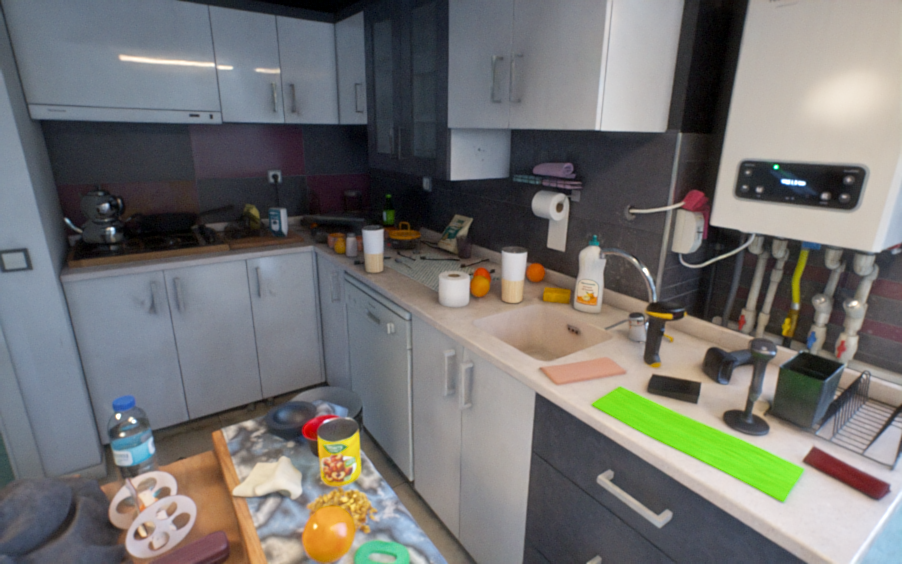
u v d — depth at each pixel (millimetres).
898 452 861
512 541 1378
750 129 1207
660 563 949
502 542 1424
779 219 1185
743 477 829
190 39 2157
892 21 966
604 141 1602
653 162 1466
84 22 1942
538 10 1336
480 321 1530
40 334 1808
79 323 1959
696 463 868
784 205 1170
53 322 1821
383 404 2025
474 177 1923
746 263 1549
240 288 2298
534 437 1220
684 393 1061
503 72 1493
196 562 729
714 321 1639
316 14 2441
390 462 2180
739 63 1206
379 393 2043
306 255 2450
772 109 1161
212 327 2267
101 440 2113
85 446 1987
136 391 2144
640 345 1353
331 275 2238
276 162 2807
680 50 1349
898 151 987
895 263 1245
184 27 2133
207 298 2222
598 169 1641
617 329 1461
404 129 2059
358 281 2042
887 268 1260
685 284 1616
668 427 966
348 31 2369
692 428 962
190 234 2282
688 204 1437
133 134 2378
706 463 868
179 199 2564
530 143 1892
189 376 2261
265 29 2320
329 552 691
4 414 1796
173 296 2136
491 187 2138
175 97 2178
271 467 920
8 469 2093
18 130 1657
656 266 1513
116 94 2054
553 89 1336
